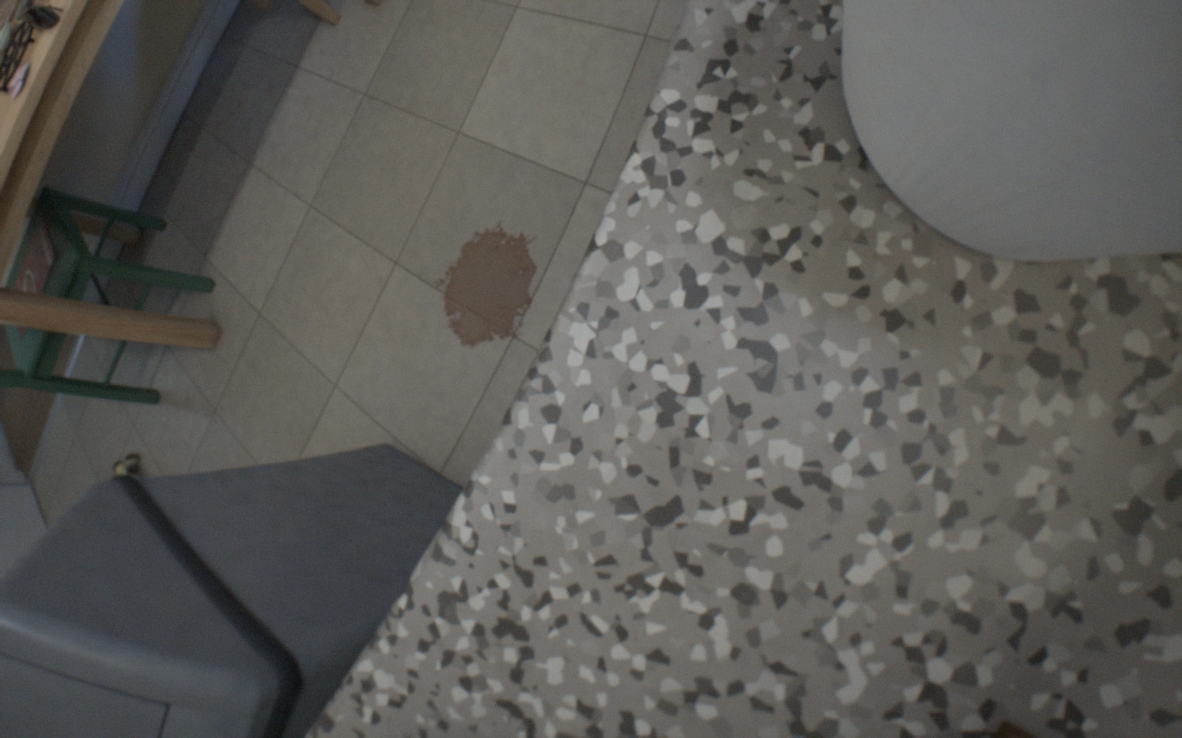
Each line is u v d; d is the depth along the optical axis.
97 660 0.309
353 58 1.540
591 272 0.117
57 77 0.979
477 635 0.095
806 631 0.065
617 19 1.134
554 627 0.088
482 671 0.091
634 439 0.098
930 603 0.056
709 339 0.098
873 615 0.060
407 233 1.227
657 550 0.086
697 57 0.122
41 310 1.029
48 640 0.303
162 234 1.766
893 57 0.056
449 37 1.374
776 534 0.076
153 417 1.474
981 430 0.063
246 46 1.875
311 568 0.549
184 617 0.393
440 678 0.094
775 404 0.086
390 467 0.924
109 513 0.501
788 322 0.091
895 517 0.066
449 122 1.278
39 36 0.992
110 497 0.531
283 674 0.365
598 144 1.059
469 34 1.342
